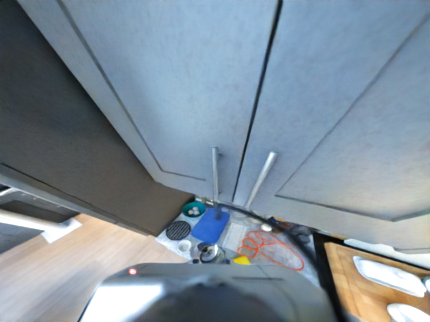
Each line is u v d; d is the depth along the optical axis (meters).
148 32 0.130
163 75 0.158
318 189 0.201
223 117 0.165
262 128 0.155
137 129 0.272
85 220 1.868
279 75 0.111
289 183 0.216
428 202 0.149
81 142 0.277
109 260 1.331
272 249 0.612
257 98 0.137
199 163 0.281
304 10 0.082
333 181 0.178
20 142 0.211
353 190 0.177
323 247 0.604
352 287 0.437
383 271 0.432
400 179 0.142
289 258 0.572
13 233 1.457
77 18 0.147
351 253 0.535
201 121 0.184
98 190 0.349
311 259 0.052
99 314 0.067
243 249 0.620
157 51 0.140
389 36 0.077
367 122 0.116
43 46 0.194
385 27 0.076
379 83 0.096
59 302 1.049
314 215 0.251
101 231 1.673
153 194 0.555
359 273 0.472
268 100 0.129
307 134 0.140
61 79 0.220
